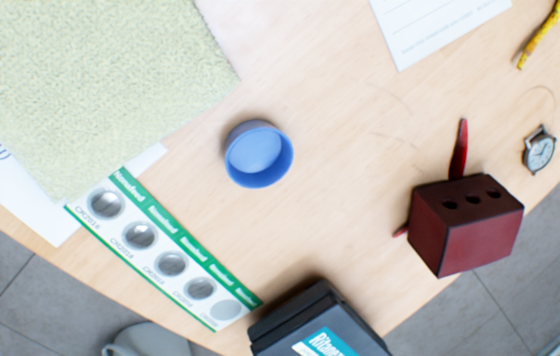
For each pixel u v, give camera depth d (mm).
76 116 242
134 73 241
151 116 255
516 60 321
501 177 382
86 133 248
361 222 358
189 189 300
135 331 1372
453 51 301
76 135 248
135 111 251
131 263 316
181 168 291
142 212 297
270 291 370
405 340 1893
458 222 312
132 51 235
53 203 275
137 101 249
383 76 297
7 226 274
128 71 240
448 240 314
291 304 351
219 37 254
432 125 329
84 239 297
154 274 326
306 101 291
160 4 226
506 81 328
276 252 349
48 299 1256
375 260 387
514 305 2075
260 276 358
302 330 333
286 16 258
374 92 301
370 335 366
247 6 249
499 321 2109
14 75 219
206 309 360
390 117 315
